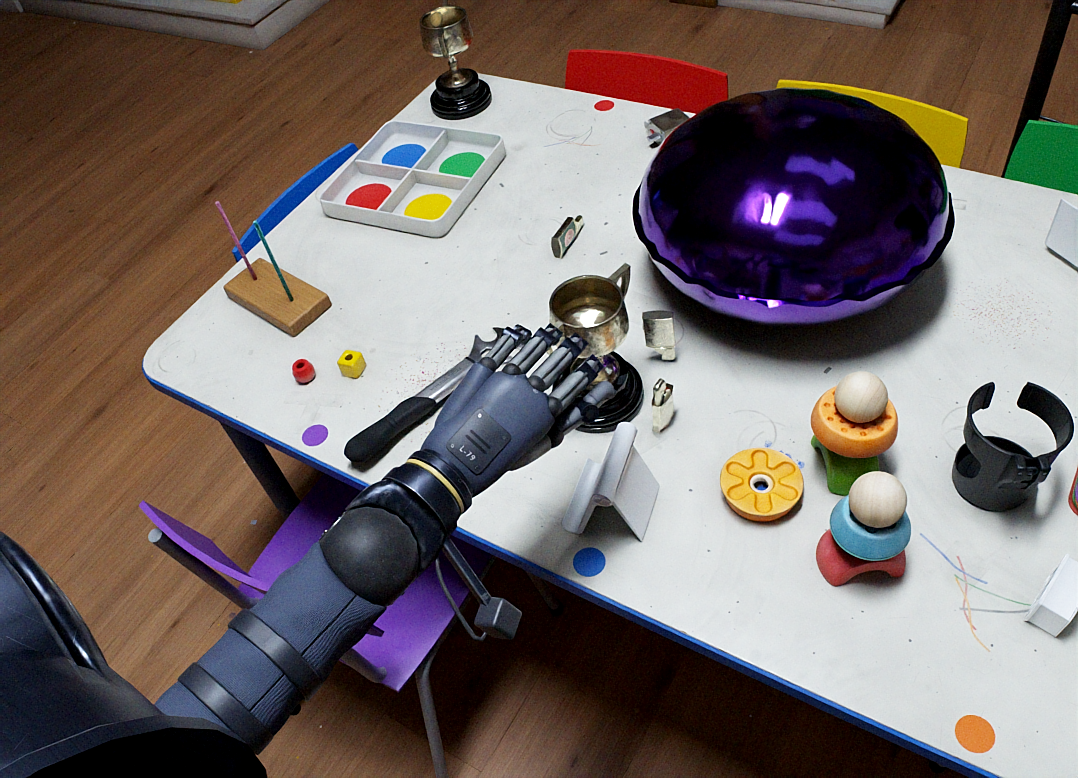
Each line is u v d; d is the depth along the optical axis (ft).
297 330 3.585
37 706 0.595
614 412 2.999
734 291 2.844
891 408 2.581
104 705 0.633
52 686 0.625
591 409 2.236
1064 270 3.178
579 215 3.735
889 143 2.820
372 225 4.008
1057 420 2.451
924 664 2.338
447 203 4.002
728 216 2.789
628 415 3.023
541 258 3.673
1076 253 3.115
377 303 3.652
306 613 1.814
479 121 4.439
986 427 2.794
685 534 2.722
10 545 0.747
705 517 2.750
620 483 2.636
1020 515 2.574
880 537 2.322
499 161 4.140
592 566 2.700
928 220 2.764
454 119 4.478
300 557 3.920
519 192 3.994
